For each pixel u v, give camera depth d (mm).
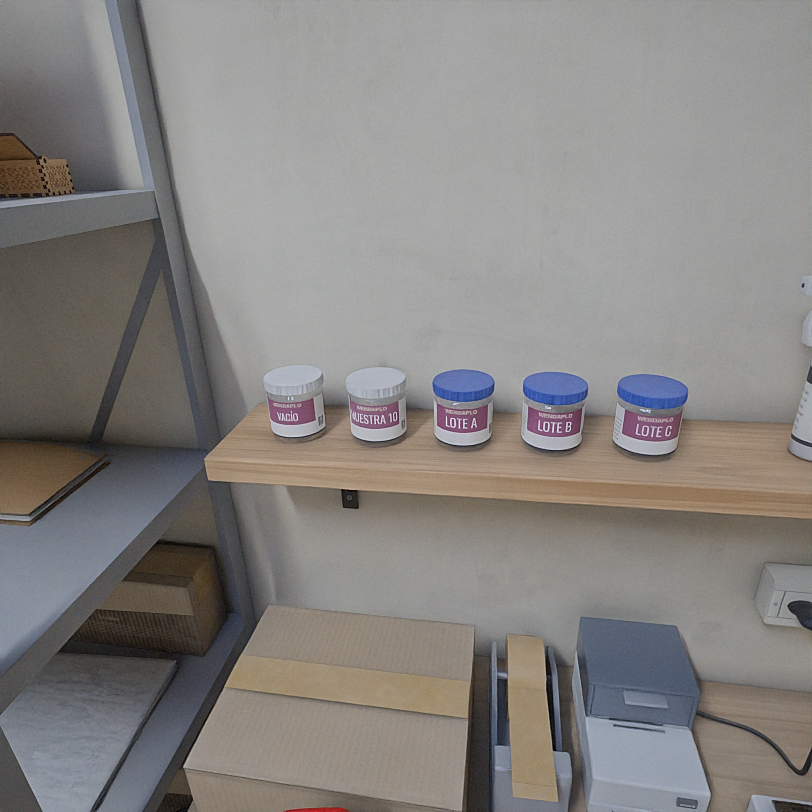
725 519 737
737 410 674
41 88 654
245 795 600
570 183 603
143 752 737
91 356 797
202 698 808
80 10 613
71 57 635
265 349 746
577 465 593
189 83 625
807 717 791
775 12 516
